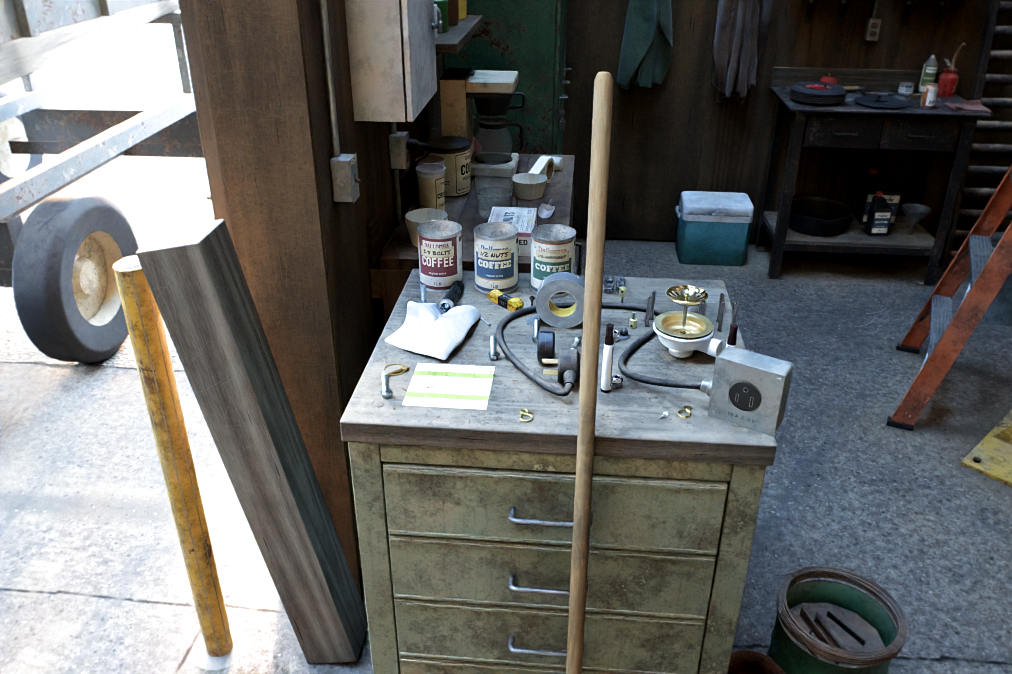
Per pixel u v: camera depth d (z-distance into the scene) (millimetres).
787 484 2886
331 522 2140
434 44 2316
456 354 1678
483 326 1784
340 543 2181
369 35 1990
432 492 1530
